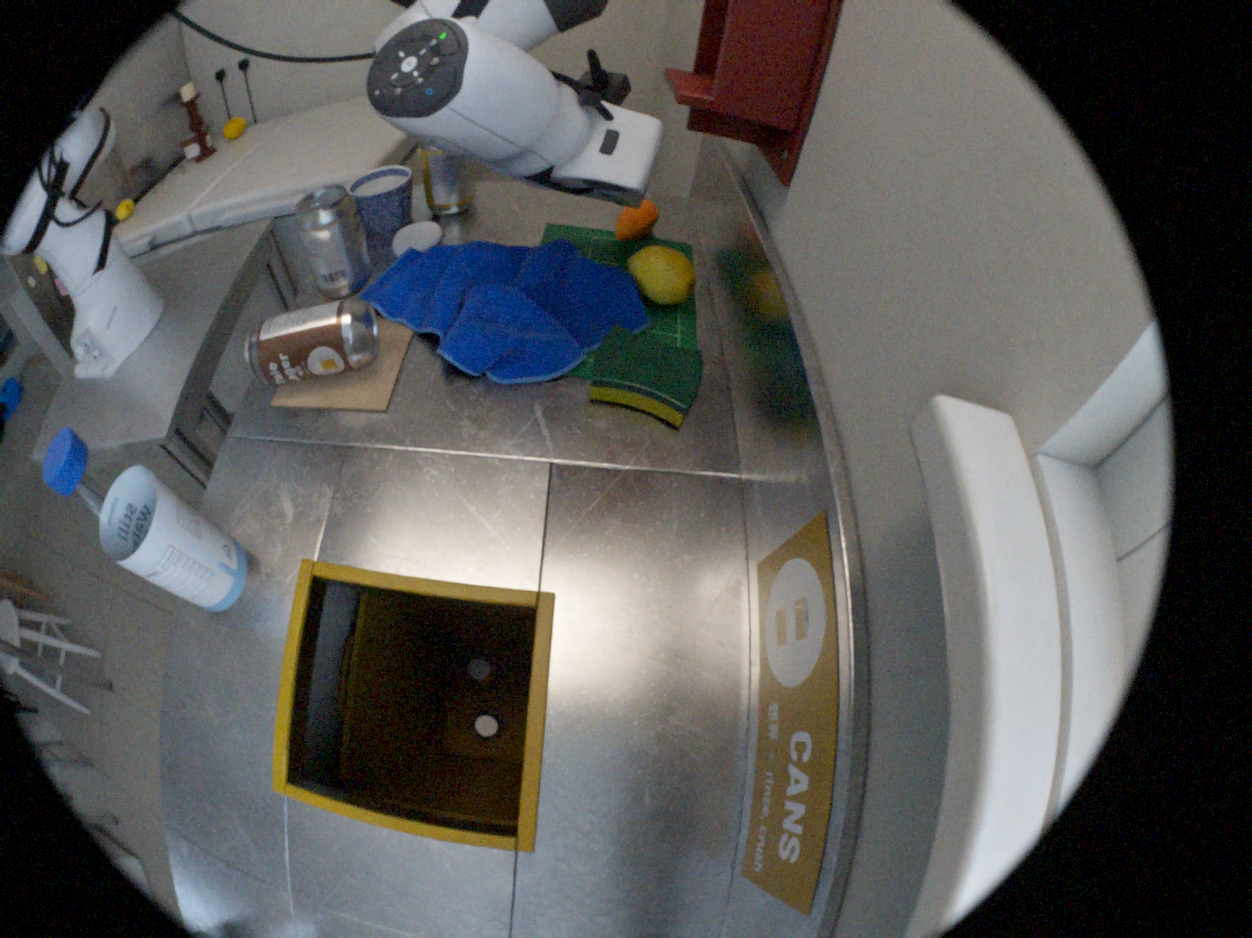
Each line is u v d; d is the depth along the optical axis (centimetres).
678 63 67.6
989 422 10.8
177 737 23.6
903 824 11.4
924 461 11.7
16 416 139.8
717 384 42.6
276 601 30.9
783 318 30.4
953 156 11.7
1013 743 5.9
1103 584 7.4
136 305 42.7
